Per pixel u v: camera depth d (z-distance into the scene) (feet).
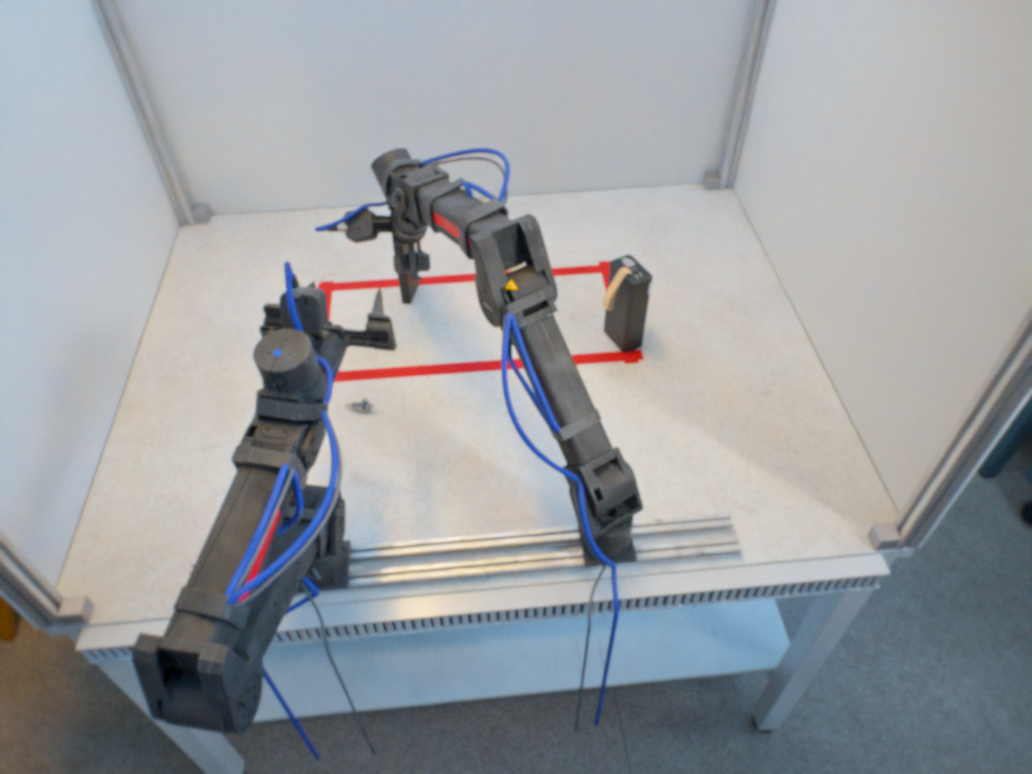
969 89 2.865
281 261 4.927
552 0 4.455
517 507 3.630
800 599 5.950
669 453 3.834
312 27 4.441
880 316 3.605
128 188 4.440
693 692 5.477
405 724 5.356
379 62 4.625
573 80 4.821
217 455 3.866
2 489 3.057
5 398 3.123
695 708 5.402
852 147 3.740
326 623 3.258
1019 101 2.618
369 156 5.072
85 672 5.640
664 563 3.418
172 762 5.208
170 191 5.014
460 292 4.695
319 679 4.809
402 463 3.815
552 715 5.383
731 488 3.686
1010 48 2.640
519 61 4.700
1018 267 2.683
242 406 4.088
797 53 4.251
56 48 3.747
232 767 4.898
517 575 3.373
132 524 3.596
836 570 3.393
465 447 3.878
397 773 5.141
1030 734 5.253
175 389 4.179
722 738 5.263
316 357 2.887
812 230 4.235
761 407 4.031
